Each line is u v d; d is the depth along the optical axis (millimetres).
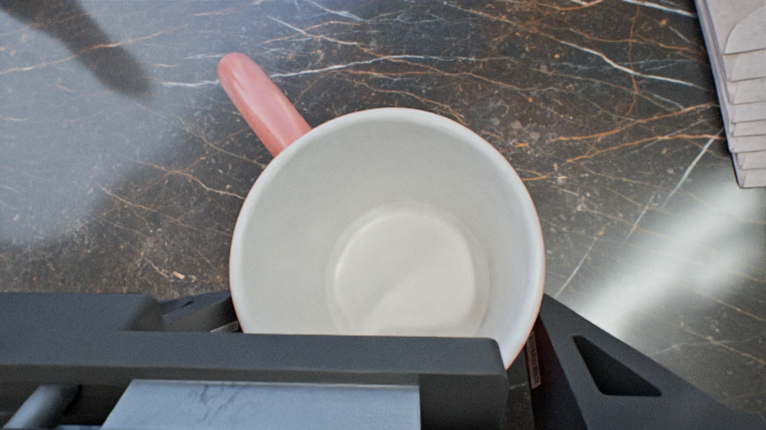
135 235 200
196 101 211
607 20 190
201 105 210
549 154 181
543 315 111
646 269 166
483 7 200
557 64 189
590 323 108
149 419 59
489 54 195
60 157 215
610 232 171
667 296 163
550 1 196
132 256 198
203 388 63
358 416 59
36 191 213
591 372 104
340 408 60
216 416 59
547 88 187
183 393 62
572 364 96
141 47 223
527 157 182
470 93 192
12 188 215
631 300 164
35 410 63
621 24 189
